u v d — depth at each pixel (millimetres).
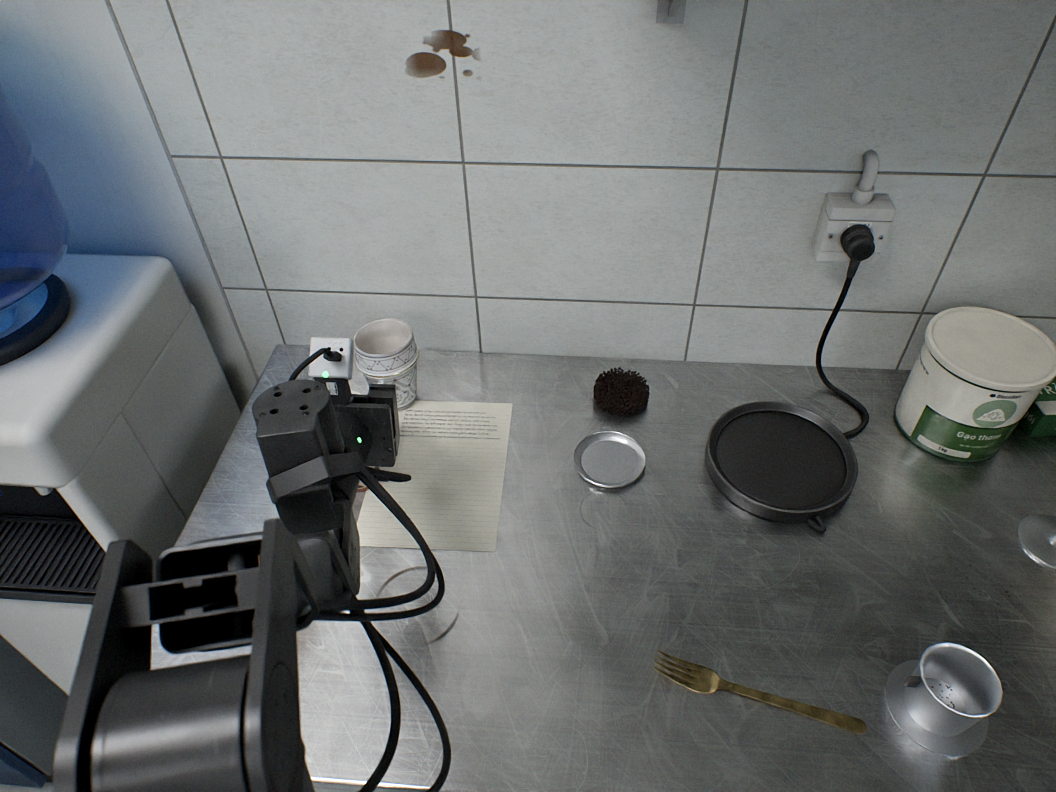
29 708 1263
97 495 830
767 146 823
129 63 818
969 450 895
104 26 791
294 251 978
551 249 943
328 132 854
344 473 574
